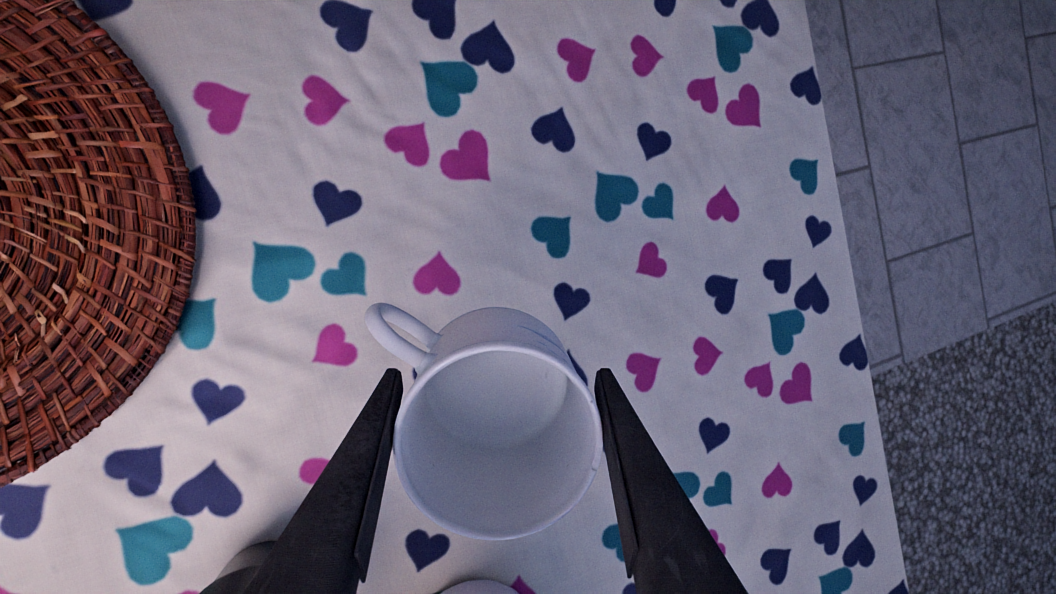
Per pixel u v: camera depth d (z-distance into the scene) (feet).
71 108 1.069
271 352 1.229
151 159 1.106
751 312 1.641
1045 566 6.736
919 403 6.017
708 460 1.601
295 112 1.237
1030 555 6.644
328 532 0.442
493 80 1.381
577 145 1.455
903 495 5.962
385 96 1.298
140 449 1.153
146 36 1.145
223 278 1.197
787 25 1.667
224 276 1.197
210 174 1.186
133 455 1.149
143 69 1.144
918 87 5.895
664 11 1.532
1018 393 6.530
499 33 1.384
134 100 1.093
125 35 1.133
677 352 1.562
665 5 1.533
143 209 1.105
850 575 1.781
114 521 1.140
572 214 1.454
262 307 1.222
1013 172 6.391
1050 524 6.754
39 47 1.048
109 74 1.081
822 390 1.732
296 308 1.244
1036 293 6.558
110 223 1.092
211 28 1.182
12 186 1.067
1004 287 6.377
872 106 5.693
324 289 1.262
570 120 1.448
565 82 1.442
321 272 1.260
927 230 5.973
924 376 6.034
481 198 1.375
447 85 1.344
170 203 1.115
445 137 1.345
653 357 1.538
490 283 1.386
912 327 5.919
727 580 0.419
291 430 1.245
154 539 1.163
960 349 6.207
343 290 1.275
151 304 1.108
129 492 1.148
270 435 1.231
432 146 1.335
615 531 1.508
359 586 1.297
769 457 1.670
